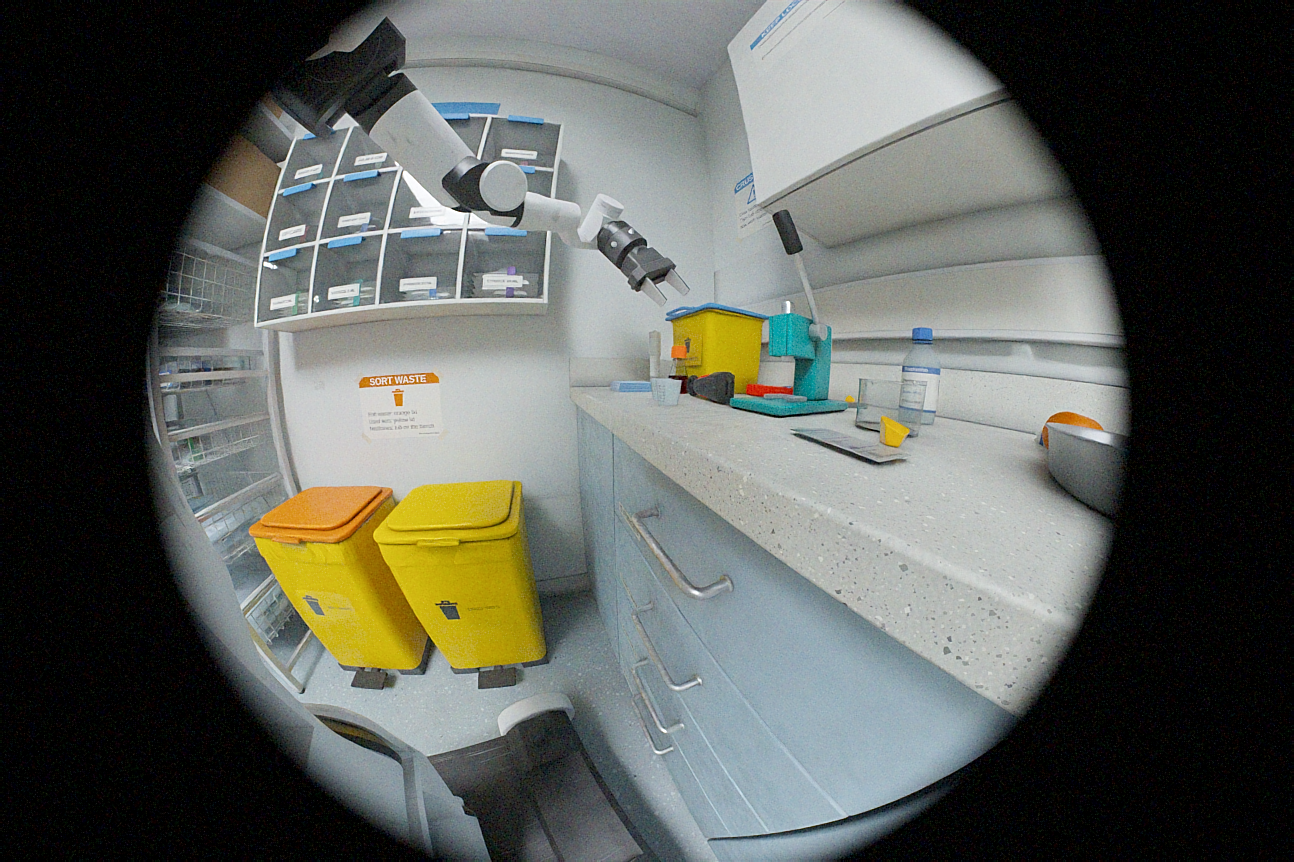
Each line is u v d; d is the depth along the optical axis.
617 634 0.551
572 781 0.215
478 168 0.233
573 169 0.703
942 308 0.286
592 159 0.717
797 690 0.098
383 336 0.585
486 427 0.763
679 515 0.244
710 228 0.946
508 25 0.355
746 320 0.615
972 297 0.229
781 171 0.334
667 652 0.275
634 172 0.784
